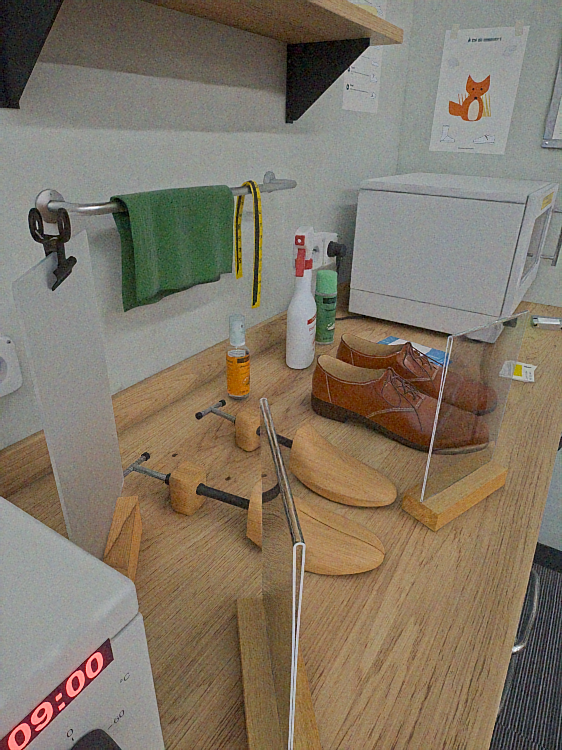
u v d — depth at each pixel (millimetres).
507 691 659
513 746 1201
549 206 1201
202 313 896
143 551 550
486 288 1065
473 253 1053
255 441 726
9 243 568
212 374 934
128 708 272
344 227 1301
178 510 604
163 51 681
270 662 406
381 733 384
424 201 1068
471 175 1403
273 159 961
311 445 652
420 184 1069
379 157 1379
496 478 639
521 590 510
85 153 621
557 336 1182
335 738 380
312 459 644
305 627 468
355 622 474
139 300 641
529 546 566
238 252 870
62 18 554
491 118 1325
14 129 541
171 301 820
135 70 651
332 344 1111
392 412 748
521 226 991
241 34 801
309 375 965
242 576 521
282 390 906
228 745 375
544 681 1350
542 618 1531
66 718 230
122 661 257
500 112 1309
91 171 635
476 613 484
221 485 657
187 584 511
